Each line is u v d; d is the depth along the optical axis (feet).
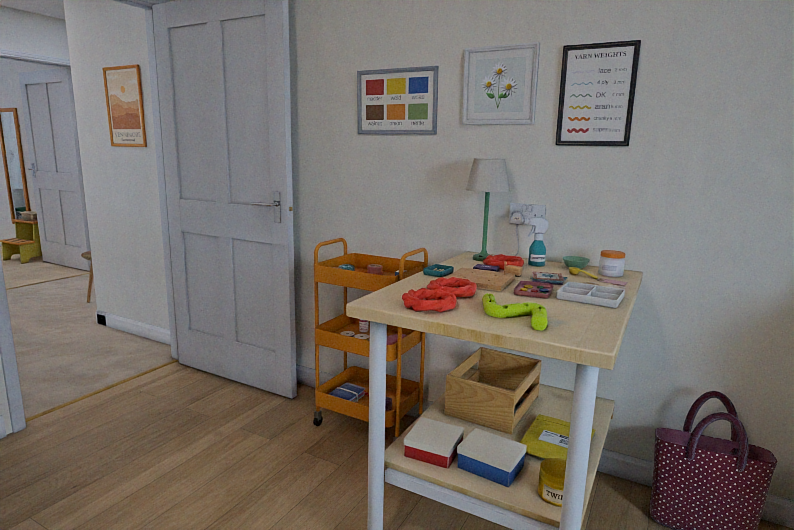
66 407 8.338
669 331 6.257
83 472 6.691
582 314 4.522
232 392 8.970
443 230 7.487
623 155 6.155
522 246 6.957
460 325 4.172
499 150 6.874
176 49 8.641
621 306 4.788
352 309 4.668
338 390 7.859
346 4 7.595
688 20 5.604
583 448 4.045
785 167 5.423
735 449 5.829
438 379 7.987
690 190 5.883
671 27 5.691
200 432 7.689
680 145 5.851
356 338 7.080
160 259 10.789
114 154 10.908
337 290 8.641
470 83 6.864
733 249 5.782
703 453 5.626
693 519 5.768
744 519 5.572
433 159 7.363
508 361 6.859
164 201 9.587
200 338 9.627
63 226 17.647
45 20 14.880
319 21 7.871
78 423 7.866
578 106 6.269
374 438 5.053
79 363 10.029
